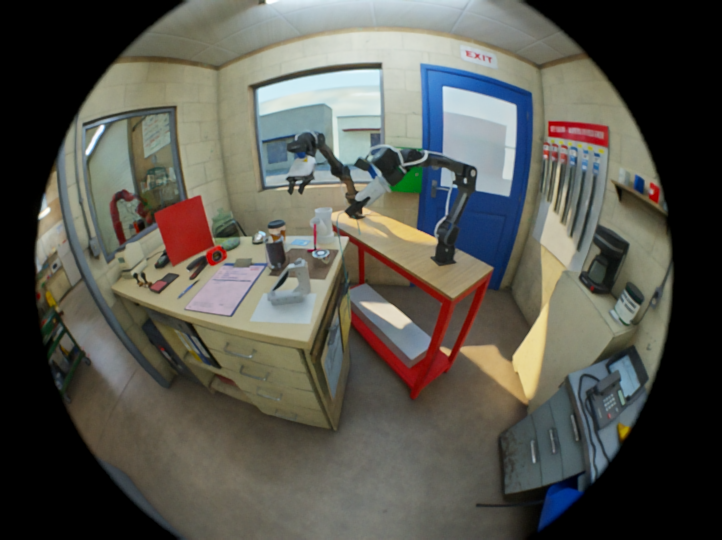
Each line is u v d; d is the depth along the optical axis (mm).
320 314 593
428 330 1661
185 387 1128
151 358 985
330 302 750
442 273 825
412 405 1132
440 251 860
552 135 958
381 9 617
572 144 763
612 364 348
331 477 761
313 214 1905
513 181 1422
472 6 346
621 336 354
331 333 689
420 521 482
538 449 427
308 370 613
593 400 281
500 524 289
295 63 1134
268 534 384
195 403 1038
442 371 1197
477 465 705
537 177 1327
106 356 1076
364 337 1488
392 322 1431
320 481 736
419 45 936
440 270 844
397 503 605
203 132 1310
